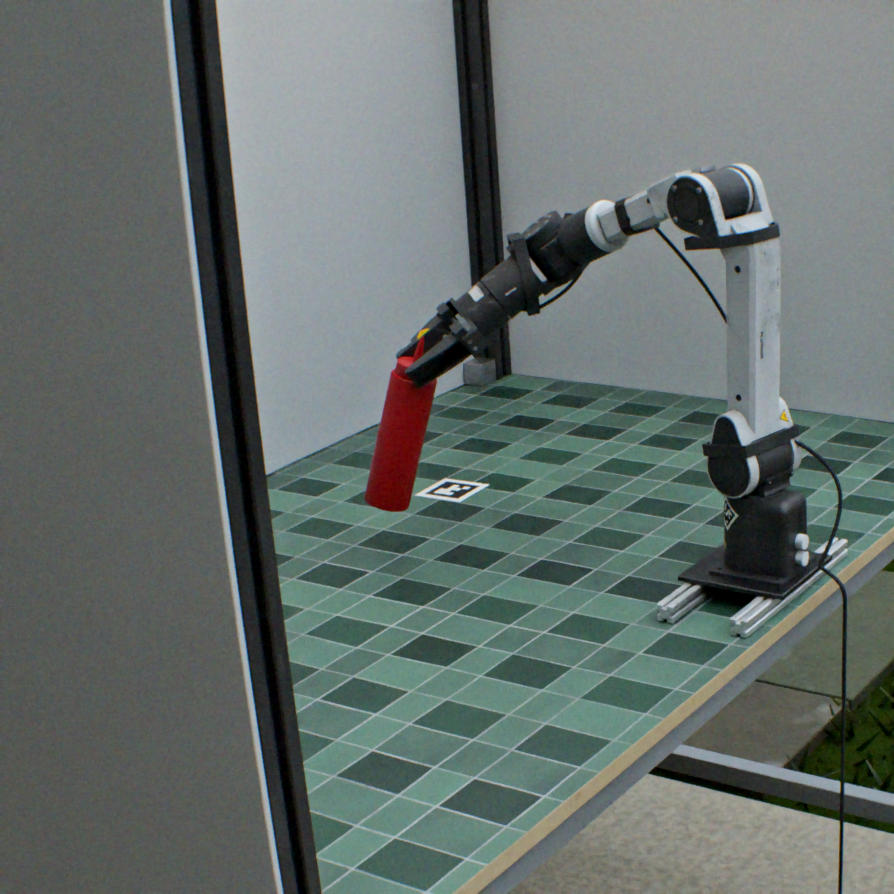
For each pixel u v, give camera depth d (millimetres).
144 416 1099
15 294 1124
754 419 1840
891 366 2444
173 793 1231
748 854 2980
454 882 1419
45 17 1015
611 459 2382
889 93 2285
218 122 1021
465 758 1614
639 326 2642
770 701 3778
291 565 2082
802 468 2312
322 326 2443
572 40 2509
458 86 2598
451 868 1439
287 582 2033
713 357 2594
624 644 1828
